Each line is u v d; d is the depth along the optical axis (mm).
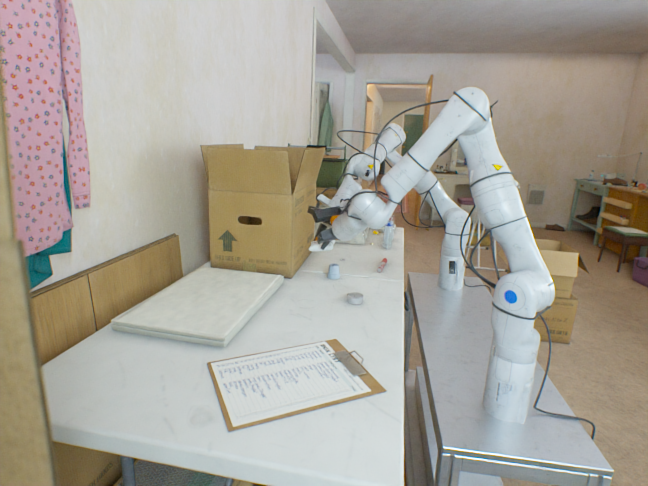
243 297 1185
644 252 4300
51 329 959
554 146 5839
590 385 2155
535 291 810
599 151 5738
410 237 5245
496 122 5920
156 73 1340
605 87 5544
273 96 2528
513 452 802
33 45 747
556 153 5855
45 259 934
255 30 2150
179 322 1018
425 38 5009
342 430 705
